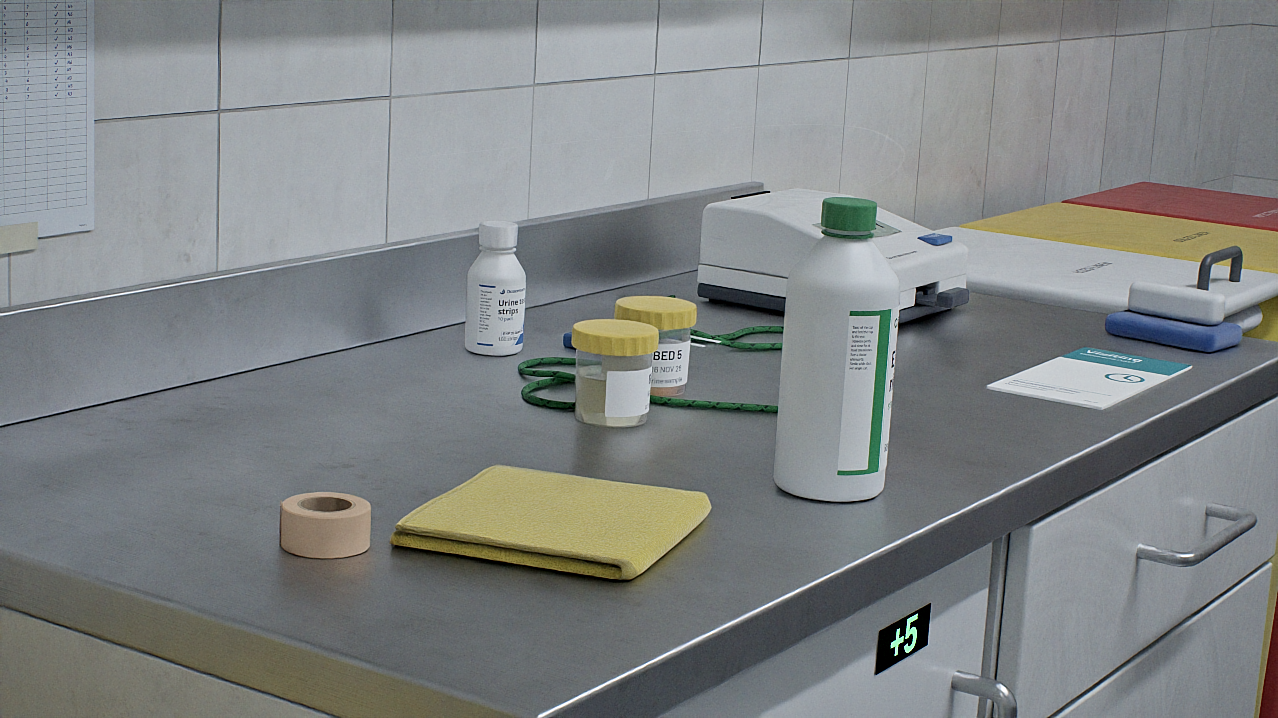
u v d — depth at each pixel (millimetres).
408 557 1268
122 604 1193
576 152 2047
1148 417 1710
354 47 1762
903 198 2639
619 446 1537
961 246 2085
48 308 1515
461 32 1874
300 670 1125
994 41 2783
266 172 1700
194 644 1166
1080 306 2225
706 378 1759
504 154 1954
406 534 1286
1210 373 1882
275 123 1699
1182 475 1799
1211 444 1849
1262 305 2452
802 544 1334
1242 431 1917
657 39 2131
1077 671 1665
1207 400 1811
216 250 1668
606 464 1489
